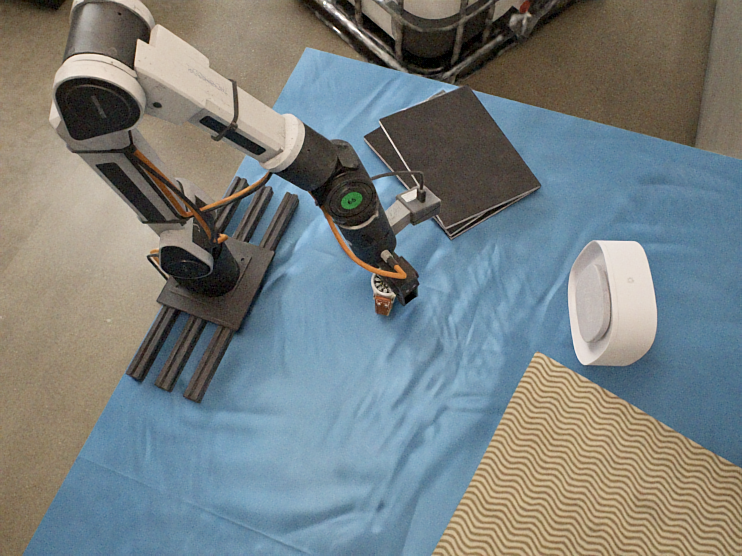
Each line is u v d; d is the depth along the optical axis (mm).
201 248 651
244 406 743
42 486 1483
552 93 2022
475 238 844
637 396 738
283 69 2099
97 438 730
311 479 703
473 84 2048
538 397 739
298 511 687
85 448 725
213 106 456
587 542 665
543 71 2068
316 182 549
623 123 1957
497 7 1874
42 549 675
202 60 459
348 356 770
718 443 711
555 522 675
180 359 752
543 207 865
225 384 757
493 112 947
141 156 502
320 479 702
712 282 805
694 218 851
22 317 1691
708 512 676
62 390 1593
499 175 859
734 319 781
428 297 805
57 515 691
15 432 1545
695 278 809
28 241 1804
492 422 728
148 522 685
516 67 2079
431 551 665
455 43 1841
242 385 756
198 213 558
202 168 1913
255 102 498
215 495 697
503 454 709
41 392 1592
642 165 895
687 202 863
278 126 514
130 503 695
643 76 2047
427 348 772
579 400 736
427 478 700
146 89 422
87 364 1624
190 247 631
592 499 685
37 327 1677
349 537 673
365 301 804
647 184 879
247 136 488
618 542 664
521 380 749
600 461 703
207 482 704
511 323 785
